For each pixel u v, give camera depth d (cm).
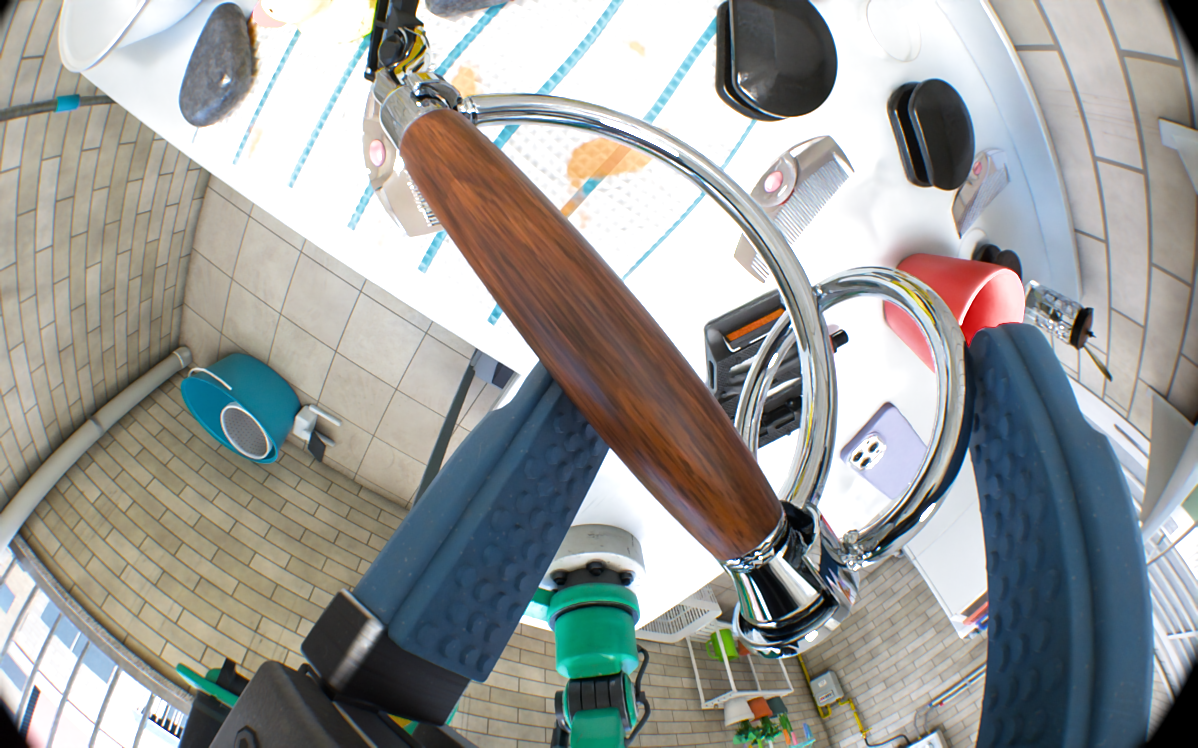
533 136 22.1
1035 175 20.9
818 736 155.8
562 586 43.3
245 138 19.3
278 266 103.8
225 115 18.1
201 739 8.8
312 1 12.1
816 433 5.9
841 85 20.7
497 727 97.1
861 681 169.6
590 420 5.1
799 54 16.9
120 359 74.9
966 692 105.1
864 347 30.4
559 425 5.6
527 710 108.8
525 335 5.2
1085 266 21.2
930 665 137.8
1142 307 13.3
